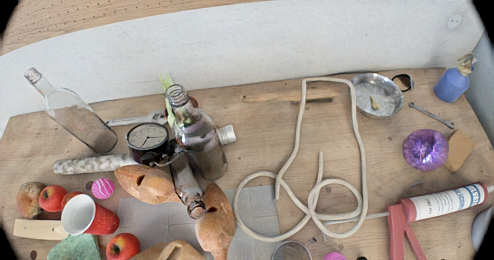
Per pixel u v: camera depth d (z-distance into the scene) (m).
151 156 0.488
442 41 0.592
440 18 0.524
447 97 0.588
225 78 0.671
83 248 0.455
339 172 0.526
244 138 0.591
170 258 0.414
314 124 0.598
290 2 0.486
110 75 0.619
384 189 0.496
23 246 0.471
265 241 0.455
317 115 0.612
